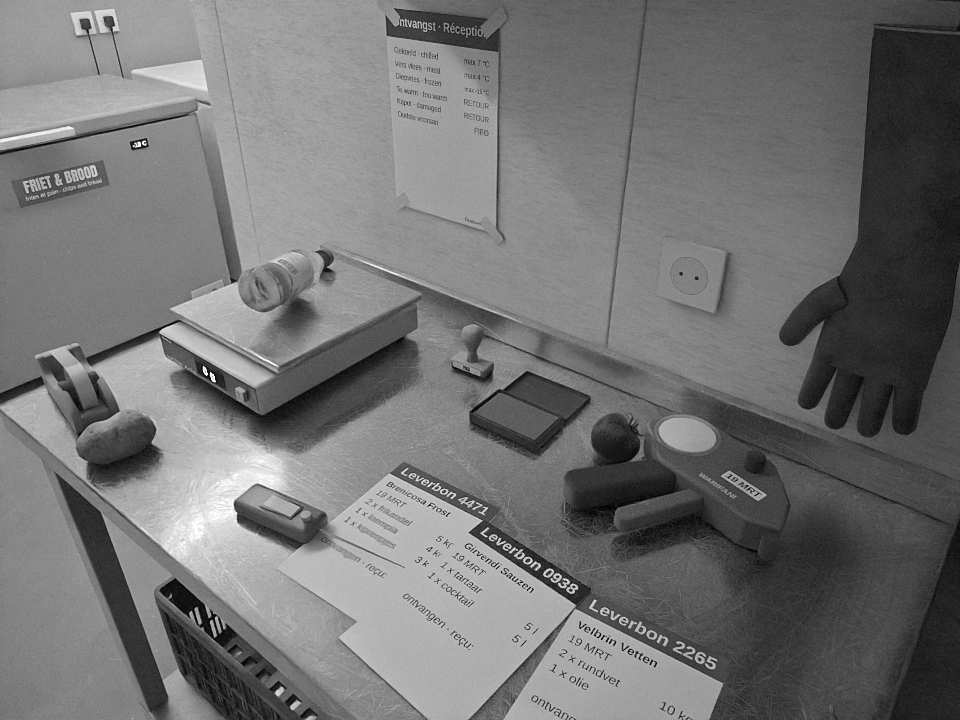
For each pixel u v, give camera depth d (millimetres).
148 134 2632
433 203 1162
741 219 856
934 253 705
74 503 1088
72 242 2551
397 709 635
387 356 1129
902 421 790
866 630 707
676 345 985
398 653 680
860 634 703
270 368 962
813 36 732
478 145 1055
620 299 1012
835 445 874
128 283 2762
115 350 2858
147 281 2819
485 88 1005
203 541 801
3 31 2816
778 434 917
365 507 845
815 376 831
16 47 2866
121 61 3182
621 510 797
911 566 775
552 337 1092
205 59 1395
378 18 1080
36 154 2371
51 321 2586
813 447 894
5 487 2191
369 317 1066
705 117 833
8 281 2433
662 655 680
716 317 930
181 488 873
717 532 815
